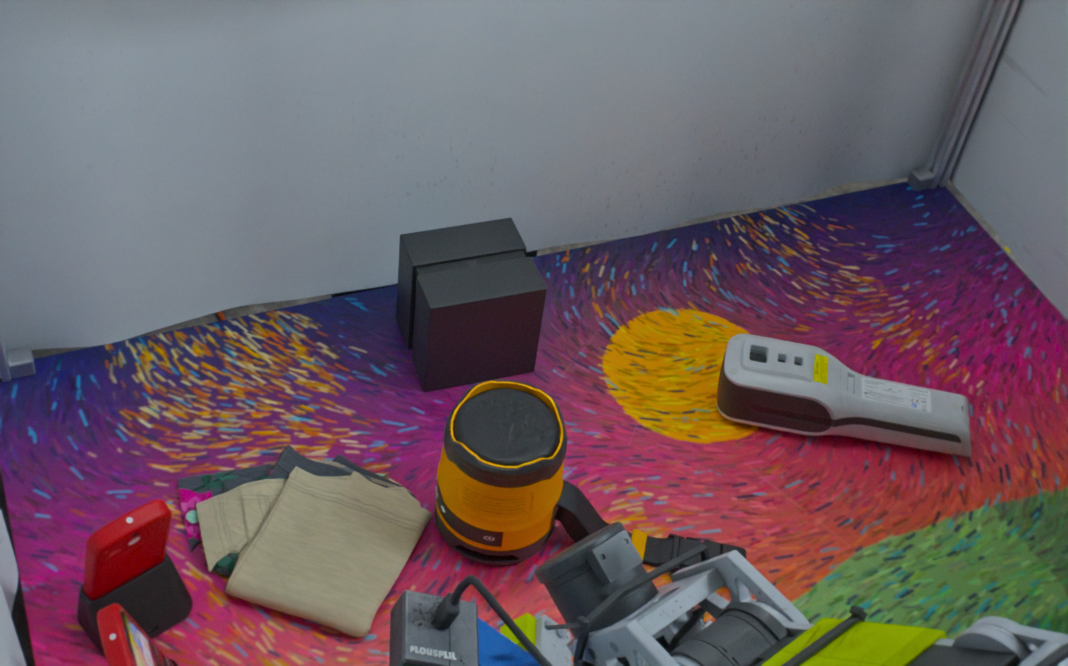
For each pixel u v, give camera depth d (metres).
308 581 0.977
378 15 1.025
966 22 1.286
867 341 1.239
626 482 1.095
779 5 1.183
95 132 0.999
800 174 1.347
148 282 1.123
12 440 1.064
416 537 1.023
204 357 1.146
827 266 1.308
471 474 0.956
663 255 1.295
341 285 1.211
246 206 1.115
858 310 1.268
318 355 1.160
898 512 1.100
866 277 1.302
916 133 1.376
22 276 1.074
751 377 1.116
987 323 1.273
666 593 0.735
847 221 1.360
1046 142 1.277
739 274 1.287
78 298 1.101
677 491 1.094
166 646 0.950
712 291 1.266
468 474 0.958
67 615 0.959
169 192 1.072
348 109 1.077
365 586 0.982
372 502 1.035
